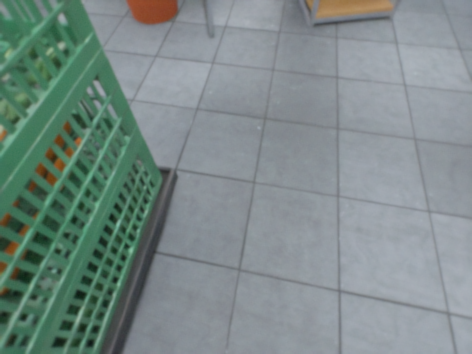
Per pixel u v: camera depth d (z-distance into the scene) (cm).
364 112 112.6
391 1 155.3
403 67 126.2
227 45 137.9
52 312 41.4
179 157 103.3
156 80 125.7
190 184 97.1
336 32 141.6
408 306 75.5
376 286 78.1
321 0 145.0
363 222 88.1
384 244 84.3
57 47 35.5
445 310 74.6
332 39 138.4
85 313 57.4
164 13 145.8
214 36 142.1
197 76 126.5
